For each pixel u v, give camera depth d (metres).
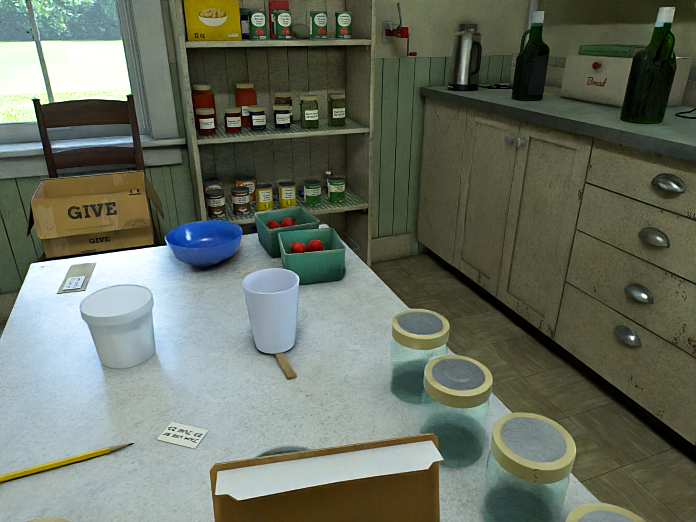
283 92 2.236
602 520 0.383
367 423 0.617
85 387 0.678
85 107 2.004
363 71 2.180
